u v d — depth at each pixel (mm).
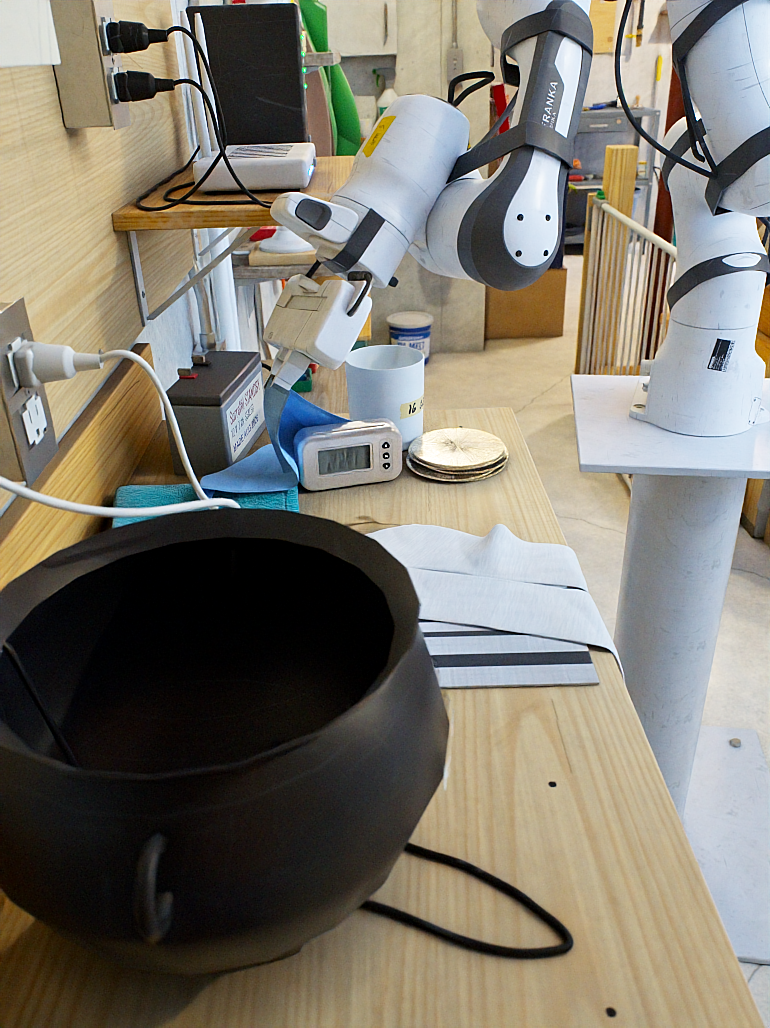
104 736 516
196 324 1406
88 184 835
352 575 501
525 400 3481
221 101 1189
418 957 435
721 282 1064
